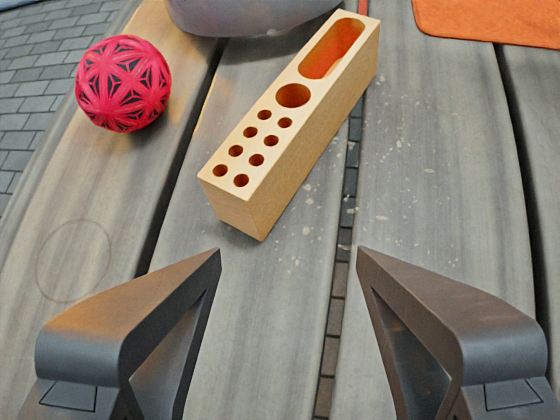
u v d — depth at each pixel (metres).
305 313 0.258
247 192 0.235
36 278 0.296
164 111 0.362
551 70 0.330
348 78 0.290
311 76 0.311
